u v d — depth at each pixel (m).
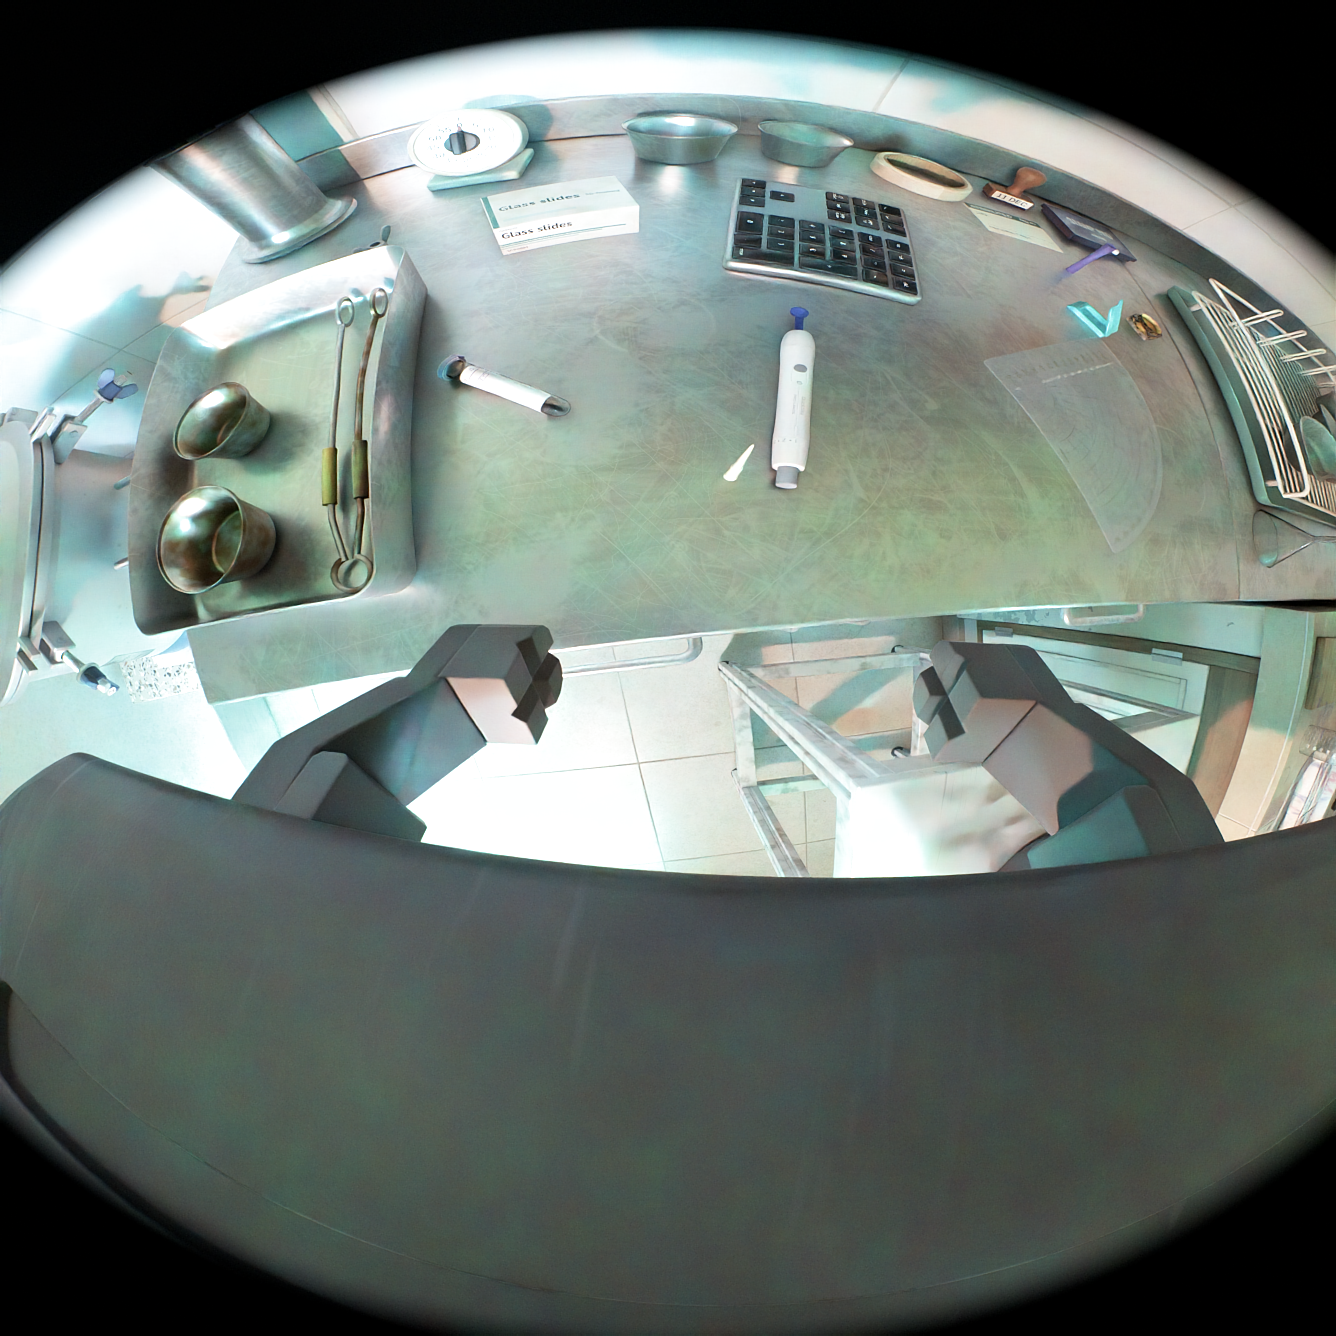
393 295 0.122
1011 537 0.224
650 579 0.223
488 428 0.193
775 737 1.180
